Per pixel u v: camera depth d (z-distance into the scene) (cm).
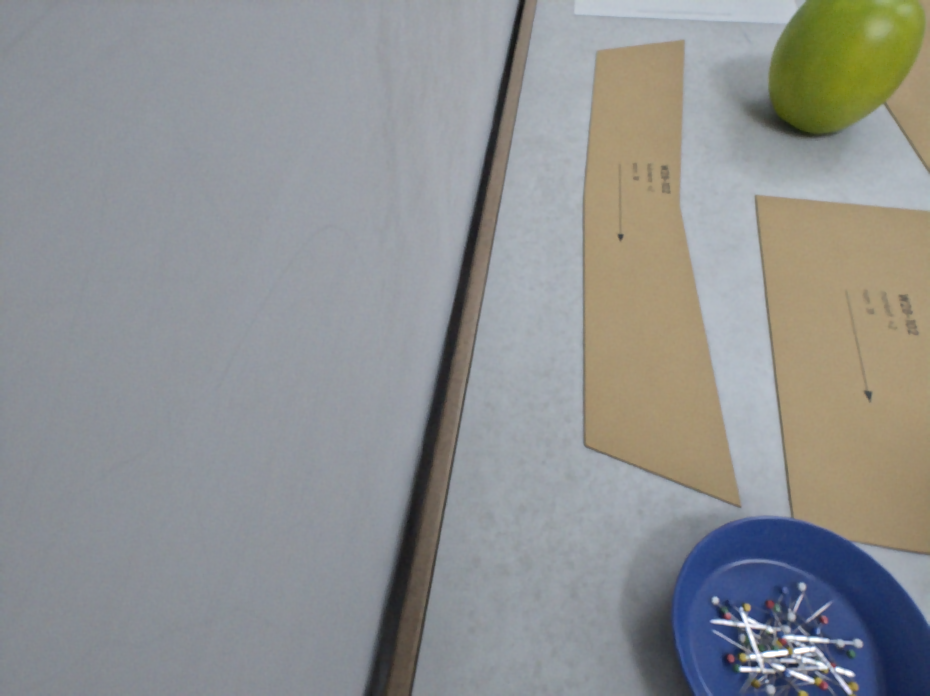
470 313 38.7
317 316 16.5
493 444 33.4
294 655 17.8
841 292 38.8
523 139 48.8
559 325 38.0
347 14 16.3
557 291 39.6
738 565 29.0
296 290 14.9
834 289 39.0
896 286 39.0
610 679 26.8
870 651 26.8
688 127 49.1
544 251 41.7
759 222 42.6
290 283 14.5
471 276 40.6
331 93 15.8
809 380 35.2
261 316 13.2
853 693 25.9
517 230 42.9
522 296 39.4
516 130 49.5
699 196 44.5
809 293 38.9
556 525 30.8
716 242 41.8
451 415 34.5
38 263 7.3
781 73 45.4
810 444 32.9
